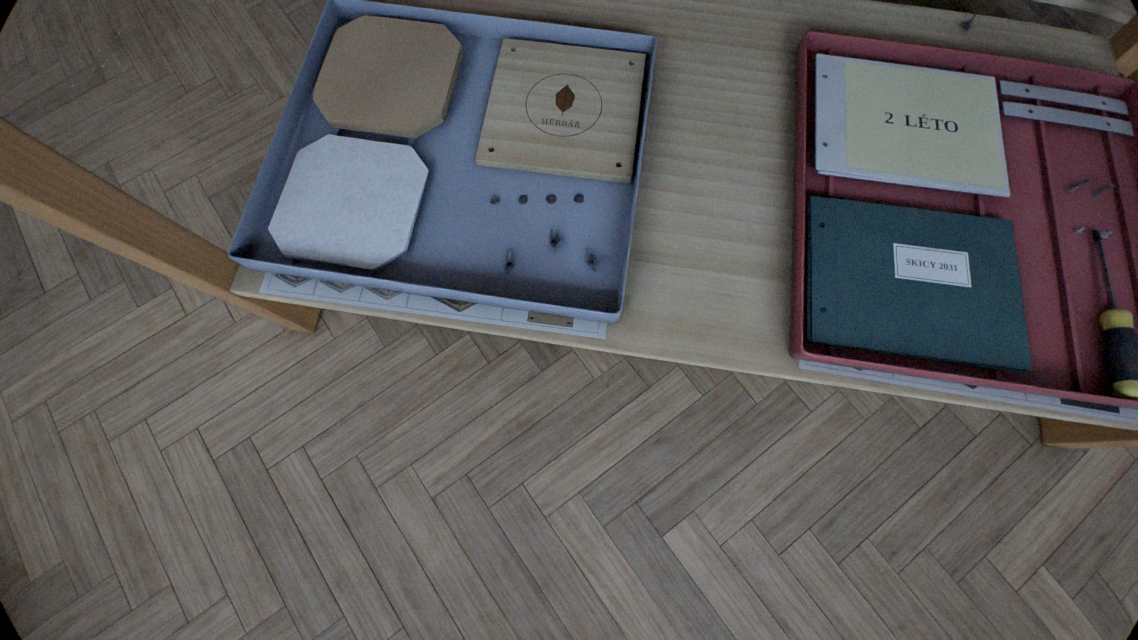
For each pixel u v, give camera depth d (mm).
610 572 654
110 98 875
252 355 739
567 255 567
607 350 547
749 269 568
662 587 649
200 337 746
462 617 638
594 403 720
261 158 839
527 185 593
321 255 552
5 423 706
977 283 546
